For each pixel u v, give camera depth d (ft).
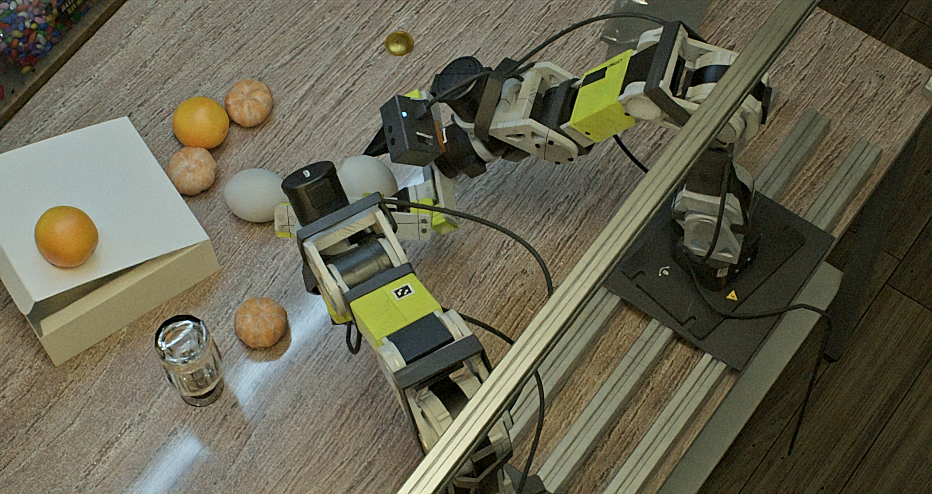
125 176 6.724
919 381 9.339
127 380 6.665
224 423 6.569
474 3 7.423
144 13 7.458
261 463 6.490
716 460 8.375
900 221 9.791
